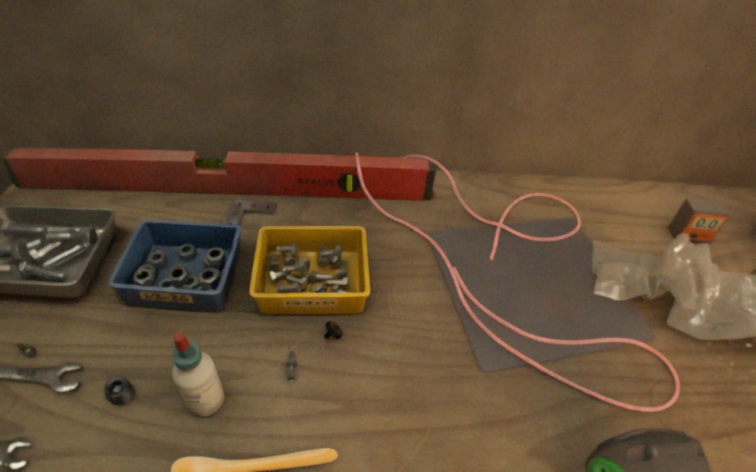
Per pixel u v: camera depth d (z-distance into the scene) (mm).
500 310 522
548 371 464
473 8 564
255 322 499
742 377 466
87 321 486
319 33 588
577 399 447
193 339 479
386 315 514
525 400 445
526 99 649
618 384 459
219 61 613
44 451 383
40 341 464
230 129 685
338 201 651
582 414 435
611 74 620
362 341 488
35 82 626
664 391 454
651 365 476
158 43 594
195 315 501
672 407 441
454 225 625
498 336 496
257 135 693
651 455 190
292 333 491
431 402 441
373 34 589
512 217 643
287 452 400
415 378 459
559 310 525
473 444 412
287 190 646
